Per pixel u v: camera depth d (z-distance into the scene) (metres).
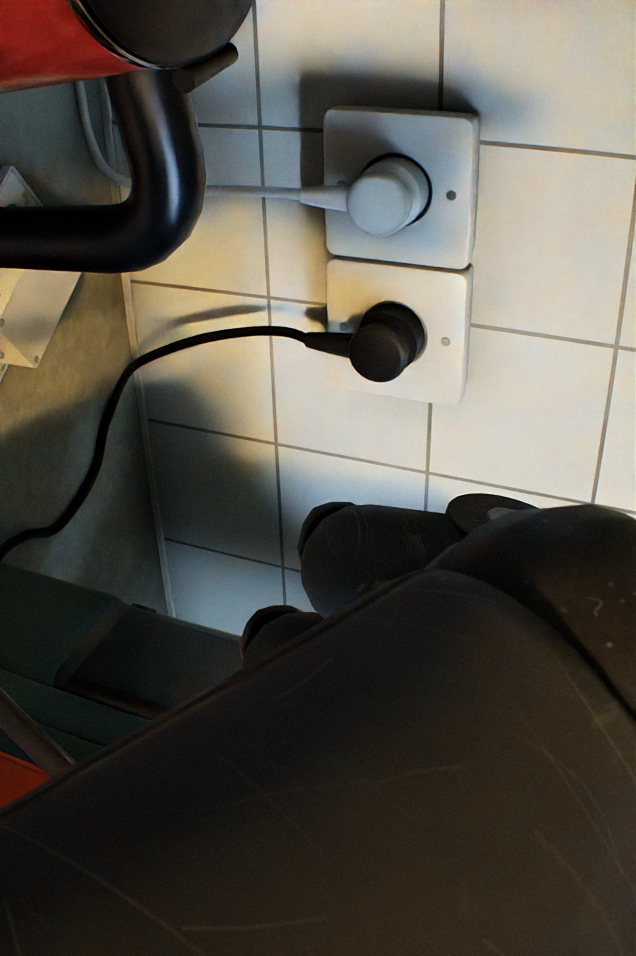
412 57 0.478
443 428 0.590
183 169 0.277
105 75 0.251
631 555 0.065
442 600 0.063
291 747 0.052
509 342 0.542
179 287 0.614
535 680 0.056
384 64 0.486
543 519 0.070
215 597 0.755
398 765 0.051
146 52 0.227
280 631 0.141
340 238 0.521
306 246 0.562
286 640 0.140
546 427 0.560
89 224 0.304
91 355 0.611
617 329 0.511
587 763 0.054
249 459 0.666
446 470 0.605
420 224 0.498
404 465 0.616
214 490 0.695
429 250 0.504
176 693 0.583
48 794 0.054
